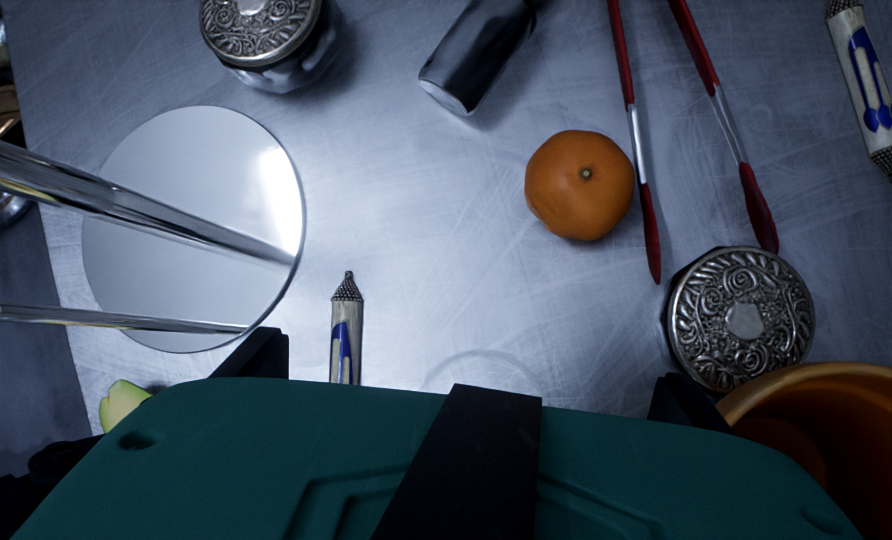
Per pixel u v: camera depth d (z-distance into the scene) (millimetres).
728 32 333
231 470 74
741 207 346
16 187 275
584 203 325
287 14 346
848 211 330
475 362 398
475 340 396
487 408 88
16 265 1528
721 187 348
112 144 441
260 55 357
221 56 364
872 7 311
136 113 434
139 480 72
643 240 364
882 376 230
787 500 75
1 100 1231
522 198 378
